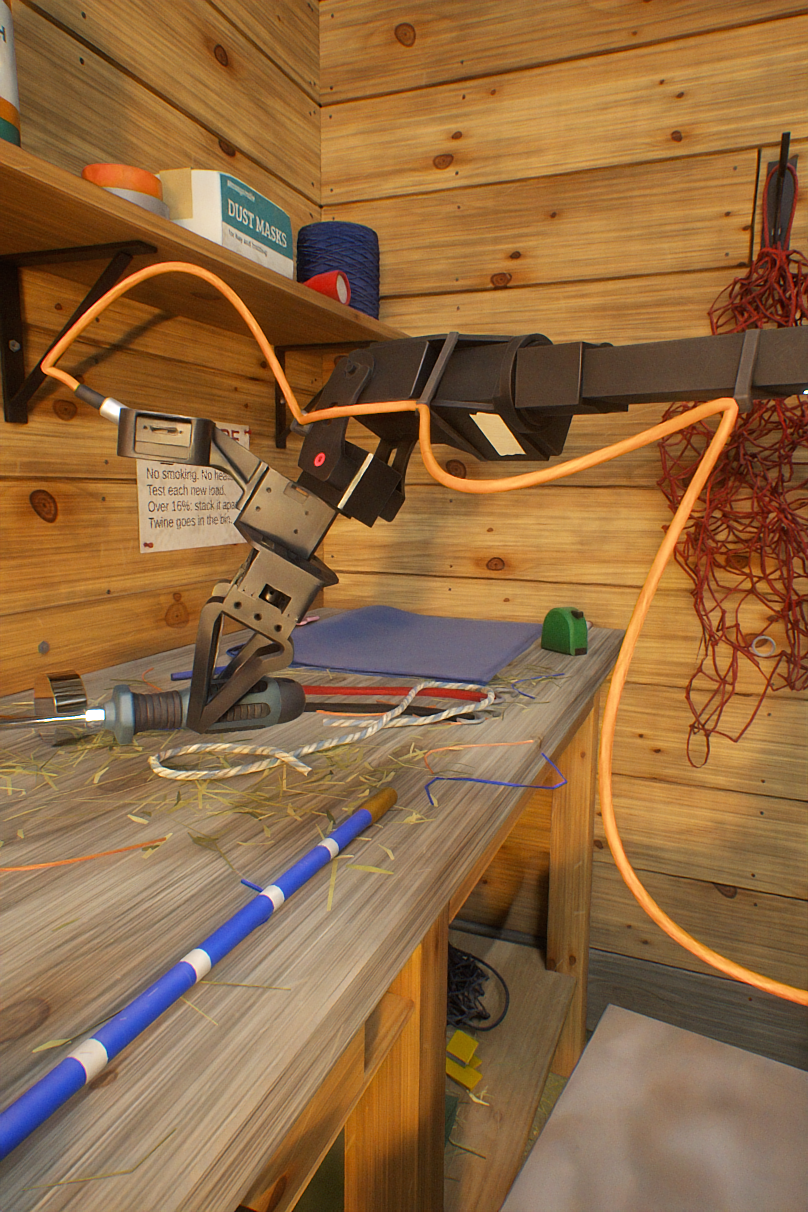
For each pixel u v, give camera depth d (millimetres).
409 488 1677
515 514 1601
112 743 810
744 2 1350
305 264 1428
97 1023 393
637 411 1492
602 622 1566
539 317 1535
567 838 1503
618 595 1548
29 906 503
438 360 403
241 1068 366
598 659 1242
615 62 1432
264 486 442
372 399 428
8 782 706
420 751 793
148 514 1234
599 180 1466
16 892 520
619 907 1628
